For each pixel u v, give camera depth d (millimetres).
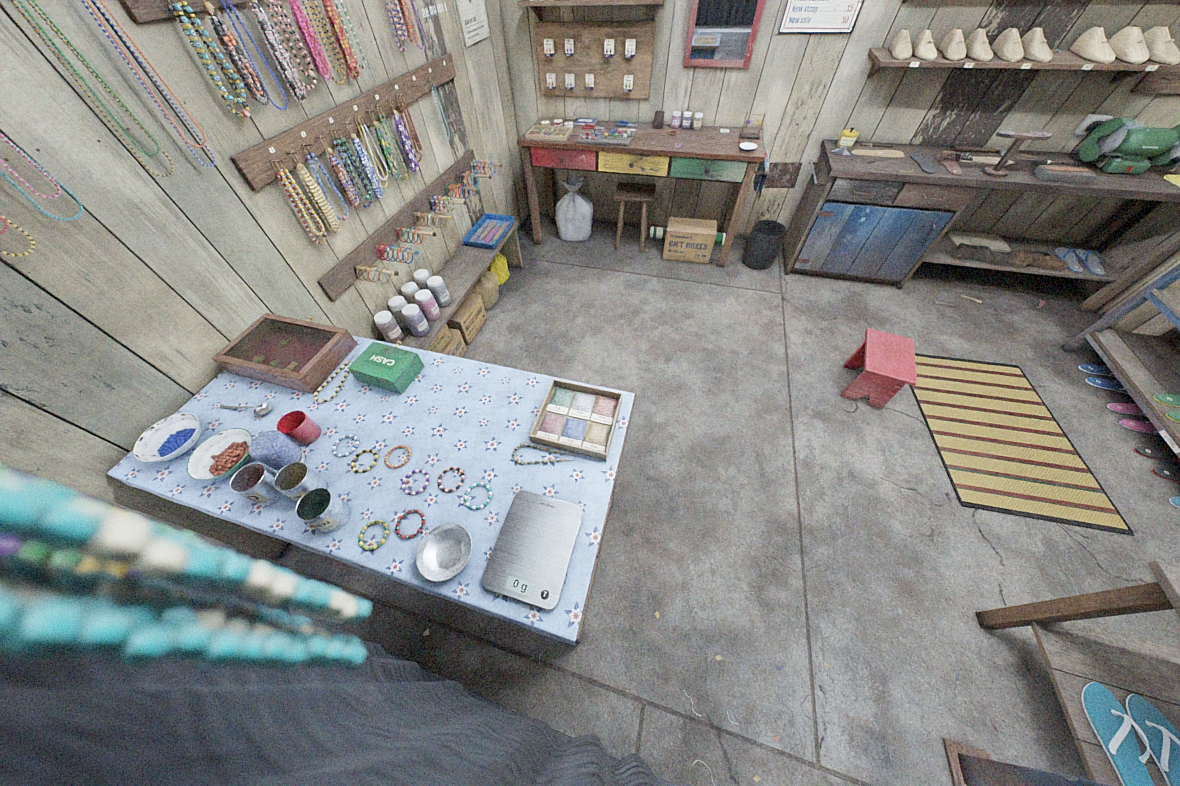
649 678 1283
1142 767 965
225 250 1177
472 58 2160
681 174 2332
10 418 842
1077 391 1938
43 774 140
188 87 1019
